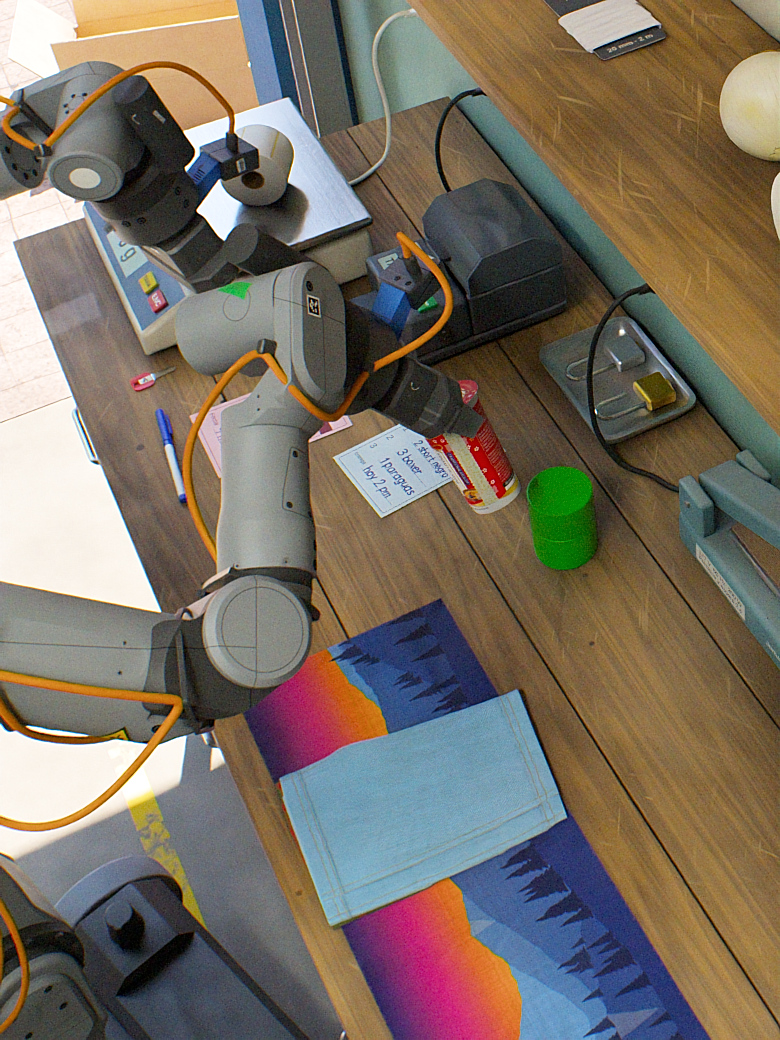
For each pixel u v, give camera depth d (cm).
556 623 156.3
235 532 116.6
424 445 173.7
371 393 133.2
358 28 257.0
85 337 185.7
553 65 132.4
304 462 121.3
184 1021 192.6
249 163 157.7
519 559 162.2
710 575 158.4
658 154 123.4
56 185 140.6
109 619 106.6
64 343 184.8
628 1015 126.7
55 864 228.3
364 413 177.2
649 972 129.5
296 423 121.1
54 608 104.6
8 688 101.2
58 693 102.9
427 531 164.7
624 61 132.9
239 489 118.1
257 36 268.6
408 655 153.0
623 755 145.3
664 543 164.0
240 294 123.9
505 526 165.4
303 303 122.1
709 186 120.5
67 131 139.7
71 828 232.9
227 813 235.8
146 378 180.4
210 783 239.5
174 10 371.3
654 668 152.5
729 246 115.3
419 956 130.1
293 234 184.9
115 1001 194.4
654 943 131.6
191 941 200.6
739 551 156.8
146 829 233.2
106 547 273.6
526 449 173.5
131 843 231.4
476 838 137.8
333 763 142.4
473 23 137.2
